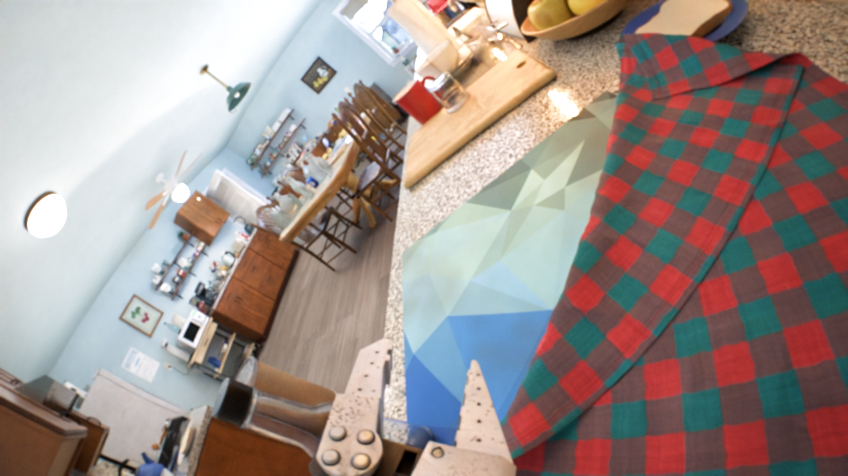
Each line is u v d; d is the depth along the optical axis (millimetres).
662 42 211
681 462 89
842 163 74
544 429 150
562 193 266
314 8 3757
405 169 631
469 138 472
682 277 142
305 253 4763
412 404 252
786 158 107
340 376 2003
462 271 312
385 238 2761
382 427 115
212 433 846
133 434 1651
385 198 3375
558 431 150
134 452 1566
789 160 105
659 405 116
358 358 142
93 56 852
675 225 161
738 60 147
